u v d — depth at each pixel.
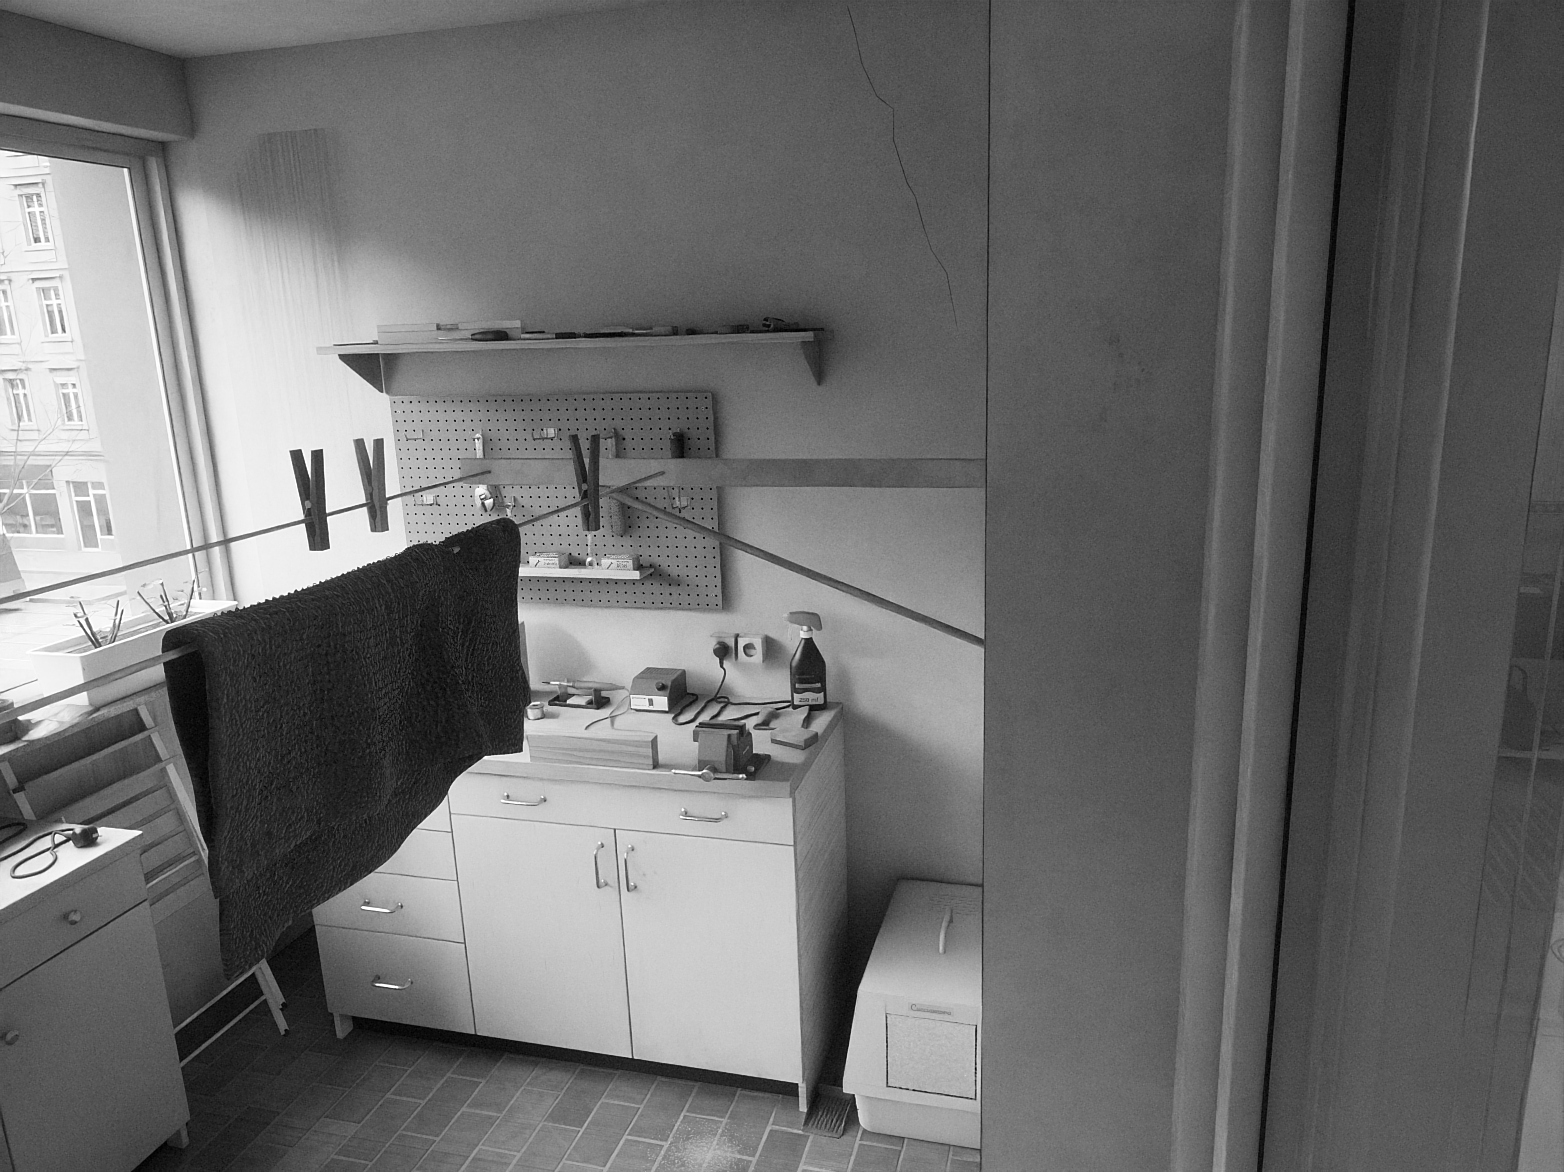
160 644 2.804
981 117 2.440
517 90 2.695
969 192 2.483
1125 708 0.696
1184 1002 0.689
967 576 2.695
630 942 2.598
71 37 2.594
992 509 0.688
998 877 0.746
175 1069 2.502
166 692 2.796
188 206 3.009
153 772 2.786
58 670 2.614
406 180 2.826
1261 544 0.568
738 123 2.578
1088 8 0.609
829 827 2.749
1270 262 0.570
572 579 2.950
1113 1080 0.760
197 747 0.477
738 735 2.336
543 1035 2.733
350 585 0.551
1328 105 0.504
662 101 2.611
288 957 3.335
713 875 2.496
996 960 0.762
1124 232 0.631
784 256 2.624
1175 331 0.636
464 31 2.694
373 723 0.550
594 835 2.553
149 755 2.872
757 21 2.513
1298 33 0.505
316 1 2.449
